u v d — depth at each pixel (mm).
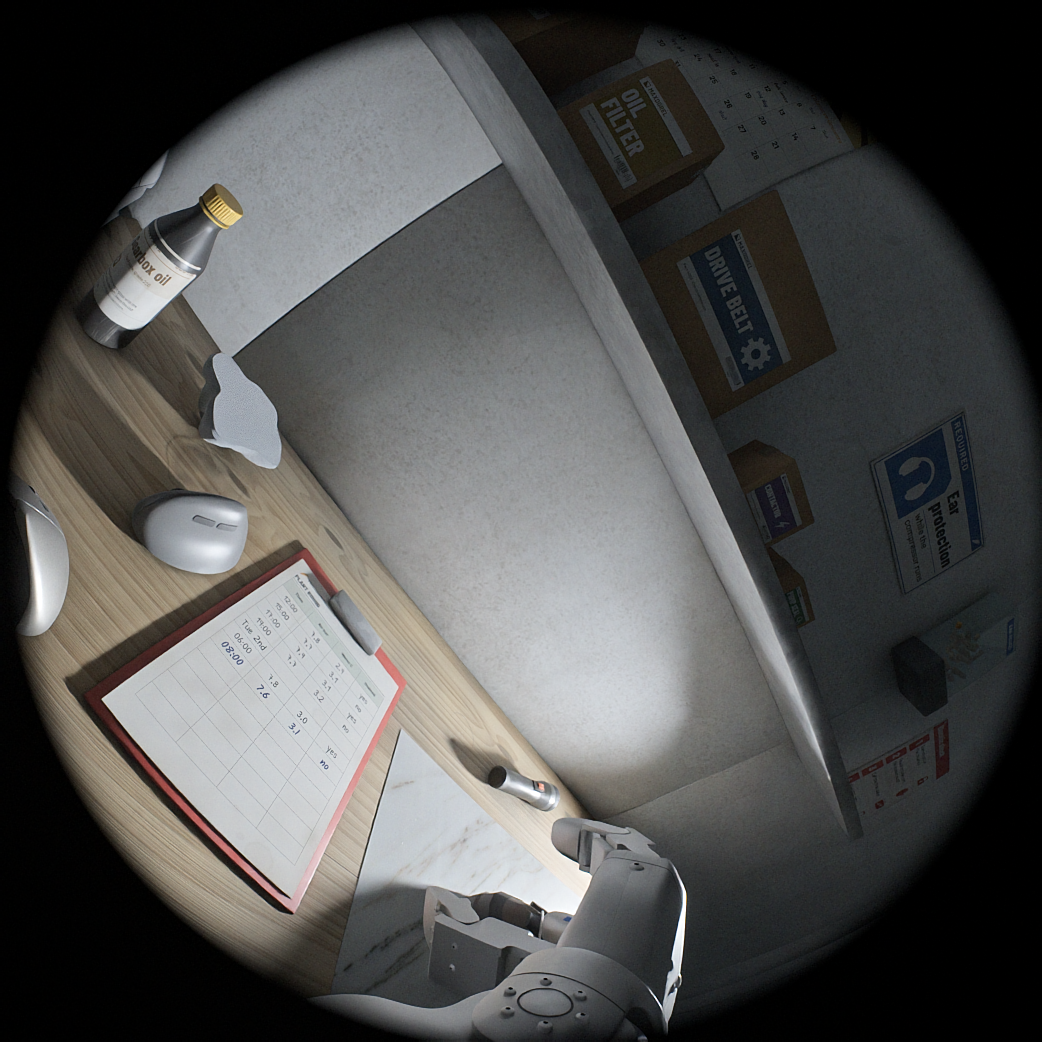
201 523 381
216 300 587
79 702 254
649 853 202
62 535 263
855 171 536
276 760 375
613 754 920
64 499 309
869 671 863
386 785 487
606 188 417
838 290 600
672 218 567
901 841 1132
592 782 951
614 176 412
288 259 572
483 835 594
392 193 548
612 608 787
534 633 803
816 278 595
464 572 754
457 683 758
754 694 871
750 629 718
